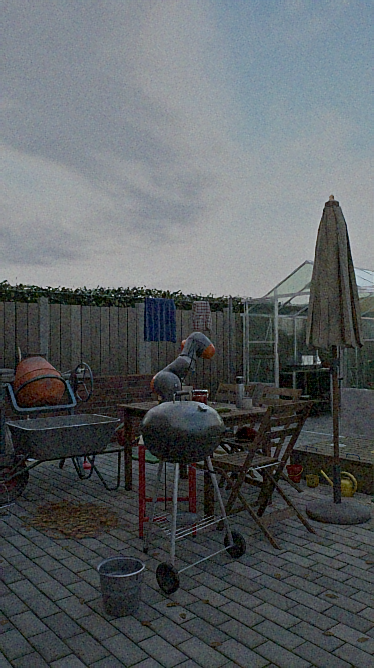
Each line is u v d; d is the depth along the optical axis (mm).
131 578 2345
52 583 2685
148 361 7326
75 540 3294
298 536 3321
